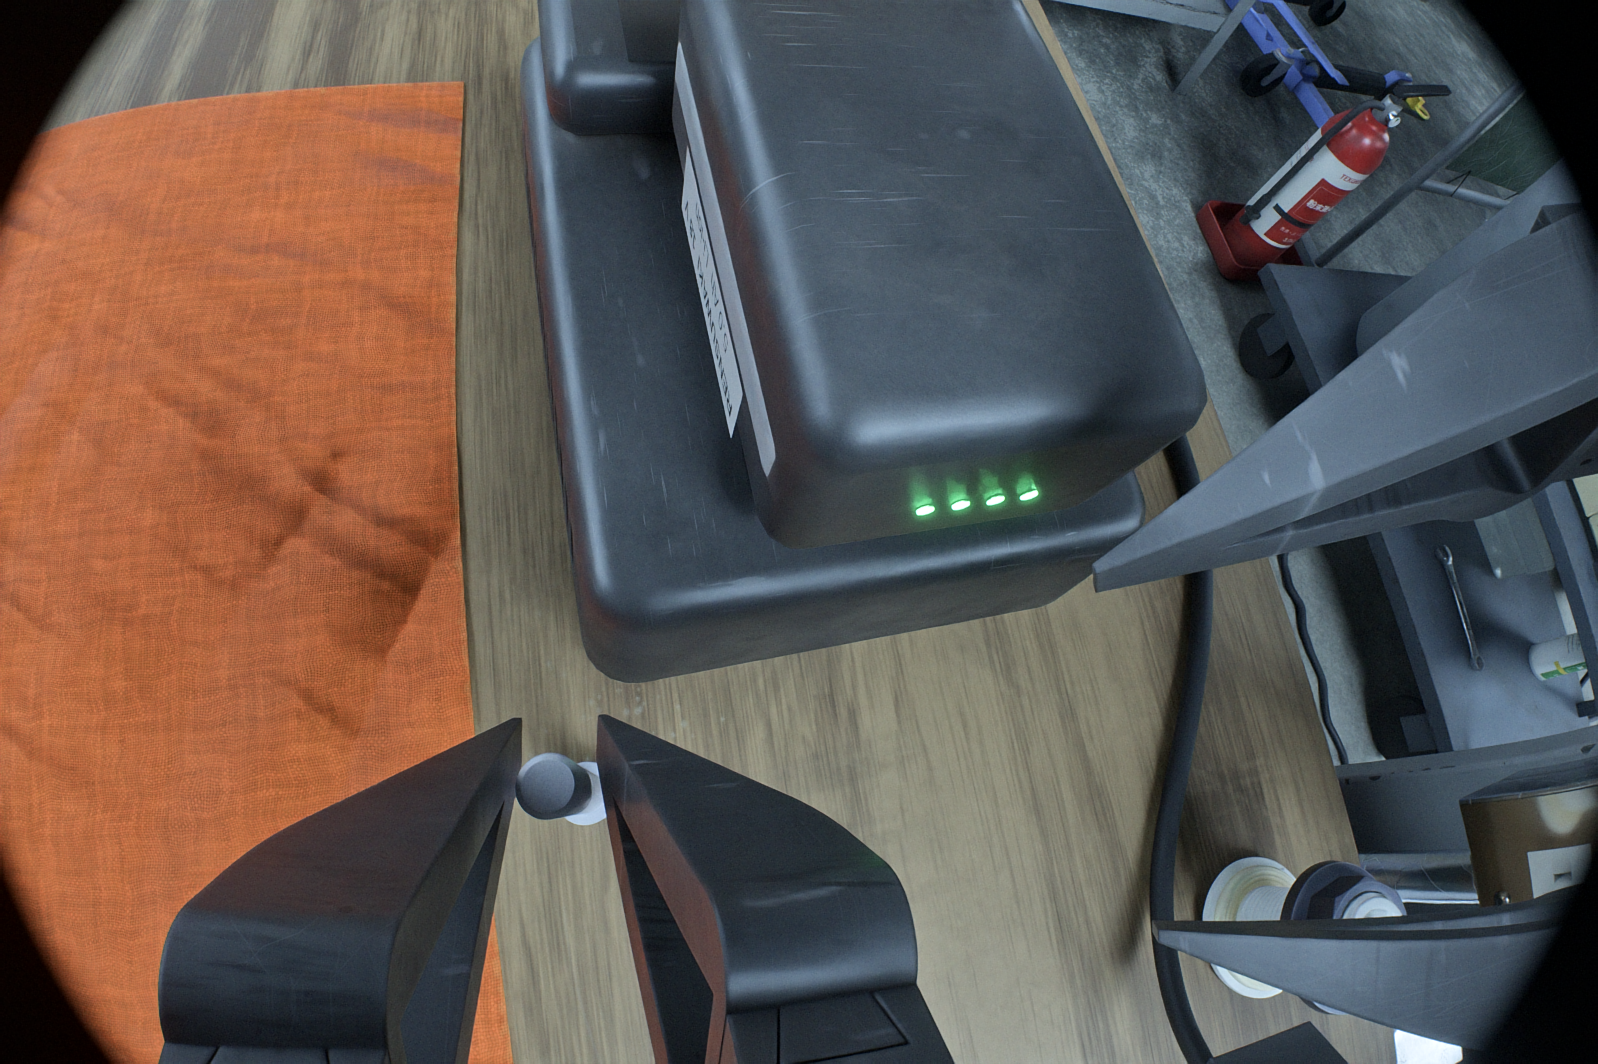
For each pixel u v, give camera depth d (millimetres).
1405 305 1198
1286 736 251
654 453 168
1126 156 1610
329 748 190
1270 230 1459
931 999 201
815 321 111
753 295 122
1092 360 117
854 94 127
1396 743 1182
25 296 210
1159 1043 208
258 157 245
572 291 178
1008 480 131
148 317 218
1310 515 100
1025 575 190
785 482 122
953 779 223
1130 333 121
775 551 166
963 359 112
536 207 190
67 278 216
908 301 114
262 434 214
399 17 281
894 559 172
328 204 244
